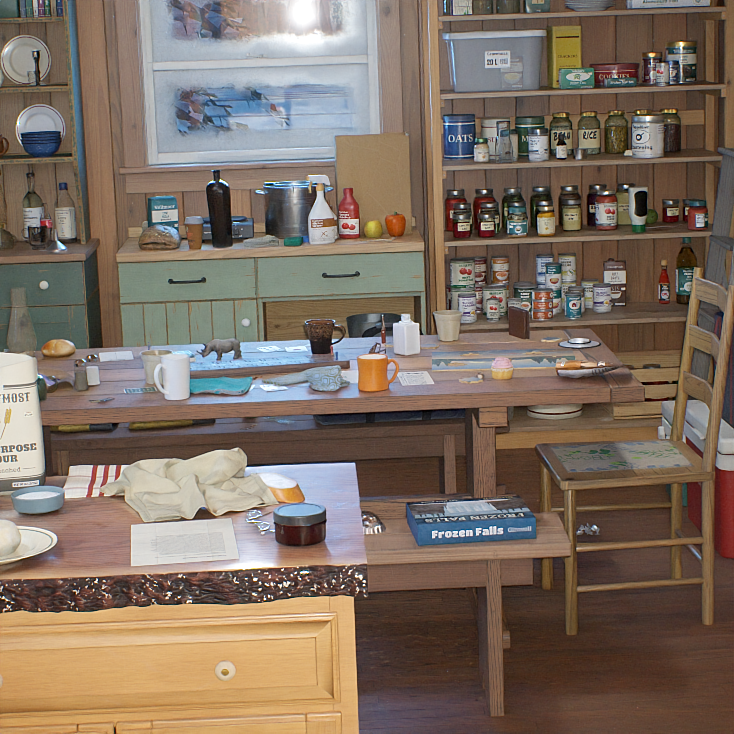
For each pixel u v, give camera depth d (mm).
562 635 5181
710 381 7748
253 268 7096
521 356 5285
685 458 5292
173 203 7319
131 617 2805
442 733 4507
